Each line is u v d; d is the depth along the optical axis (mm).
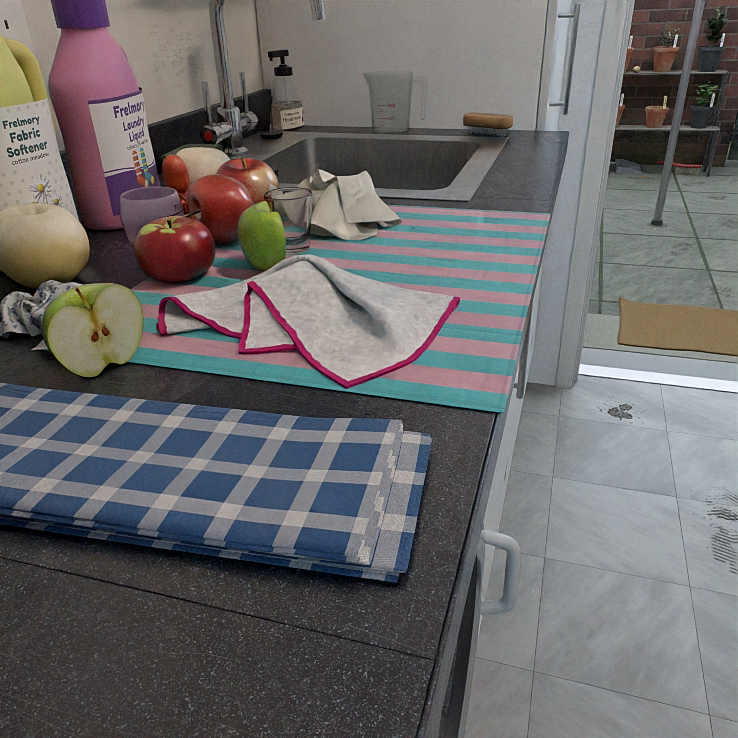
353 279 575
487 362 495
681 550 1559
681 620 1390
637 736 1182
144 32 1023
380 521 338
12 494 361
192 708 263
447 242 733
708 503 1696
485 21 1231
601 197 1936
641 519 1652
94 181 772
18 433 416
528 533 1619
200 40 1168
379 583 314
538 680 1278
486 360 498
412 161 1260
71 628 298
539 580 1491
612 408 2085
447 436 416
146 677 275
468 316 565
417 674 273
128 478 370
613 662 1308
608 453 1886
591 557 1546
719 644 1339
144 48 1027
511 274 645
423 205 866
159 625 298
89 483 366
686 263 3131
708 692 1251
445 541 337
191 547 334
